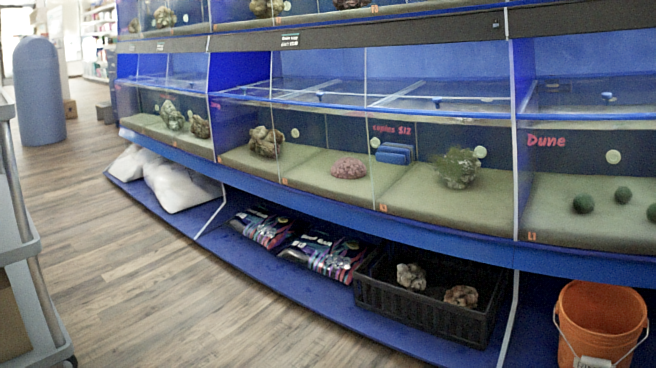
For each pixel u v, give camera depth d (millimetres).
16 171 651
